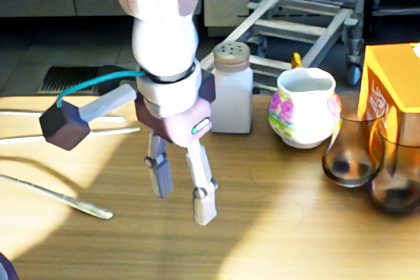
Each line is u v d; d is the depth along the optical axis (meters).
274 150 0.676
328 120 0.646
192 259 0.548
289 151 0.674
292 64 0.702
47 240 0.573
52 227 0.587
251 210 0.598
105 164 0.665
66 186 0.637
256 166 0.654
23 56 2.546
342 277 0.525
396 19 2.725
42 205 0.614
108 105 0.417
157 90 0.422
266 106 0.750
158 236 0.573
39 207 0.611
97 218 0.595
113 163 0.666
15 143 0.703
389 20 2.719
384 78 0.624
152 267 0.541
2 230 0.586
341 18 2.096
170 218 0.592
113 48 2.580
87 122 0.413
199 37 2.640
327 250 0.552
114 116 0.739
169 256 0.552
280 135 0.666
